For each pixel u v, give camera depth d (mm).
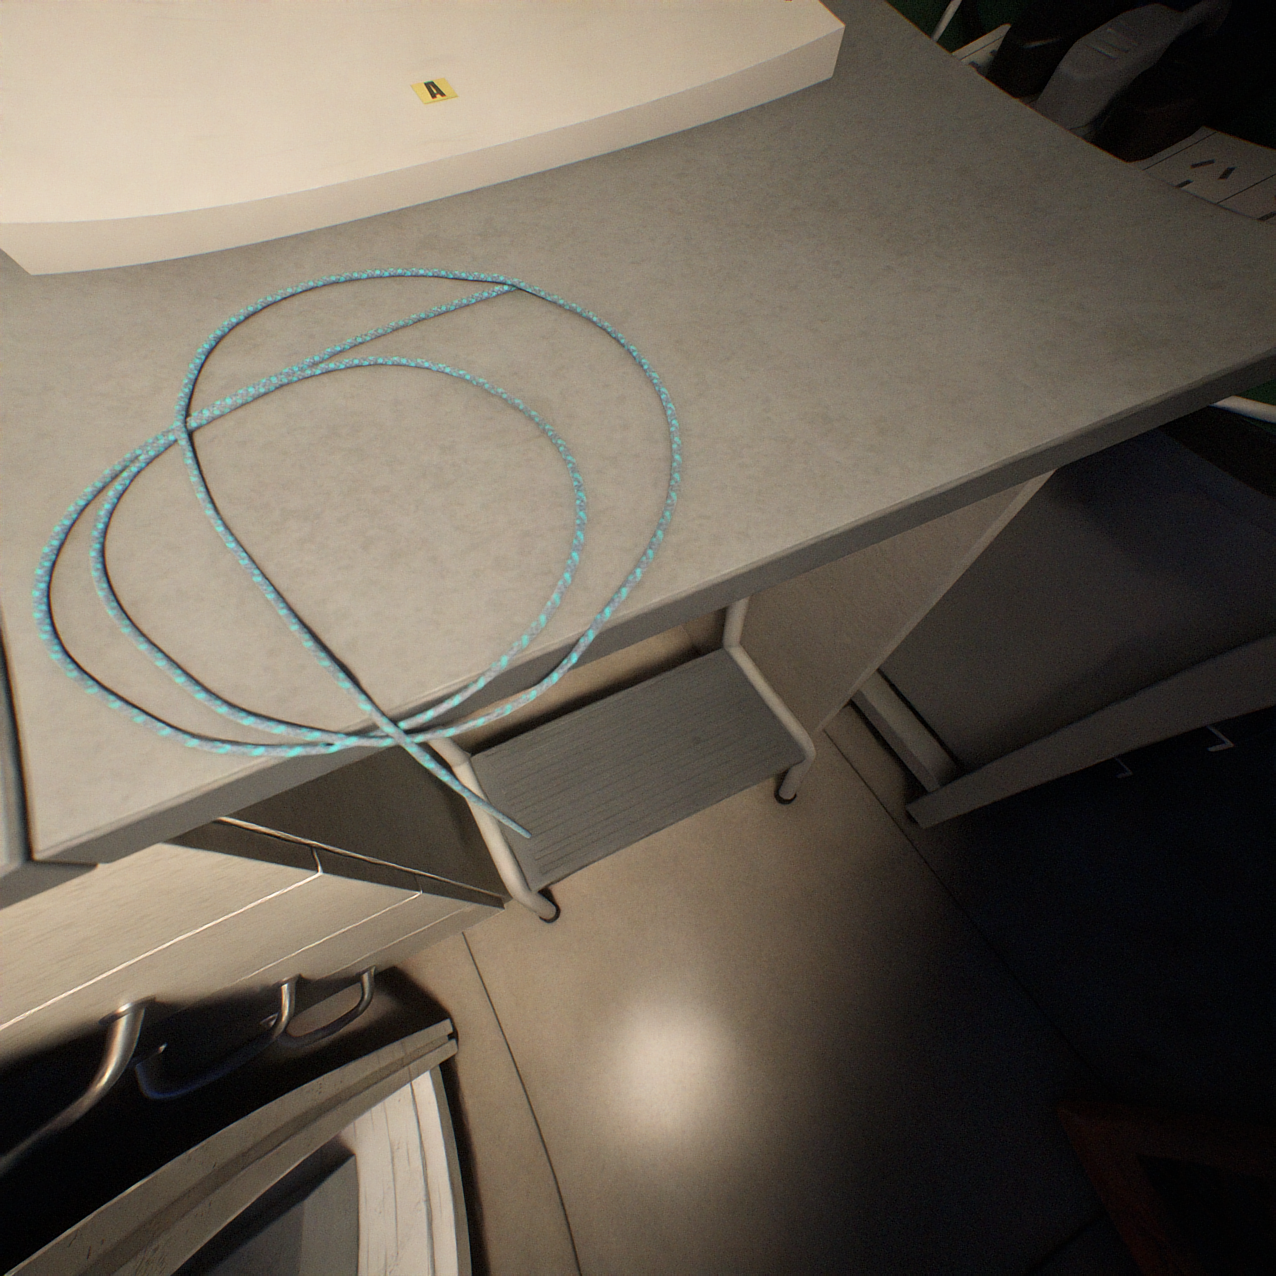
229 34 334
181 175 291
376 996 895
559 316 273
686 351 262
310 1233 617
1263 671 438
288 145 303
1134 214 292
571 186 316
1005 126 326
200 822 197
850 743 1050
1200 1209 816
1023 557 612
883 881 953
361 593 211
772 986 892
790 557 220
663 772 798
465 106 319
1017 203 301
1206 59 397
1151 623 533
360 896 450
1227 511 450
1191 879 953
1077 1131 821
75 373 259
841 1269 781
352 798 477
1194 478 414
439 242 297
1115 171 305
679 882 955
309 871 355
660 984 895
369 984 738
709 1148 816
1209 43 403
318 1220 629
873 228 297
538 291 274
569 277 285
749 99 340
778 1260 782
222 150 300
